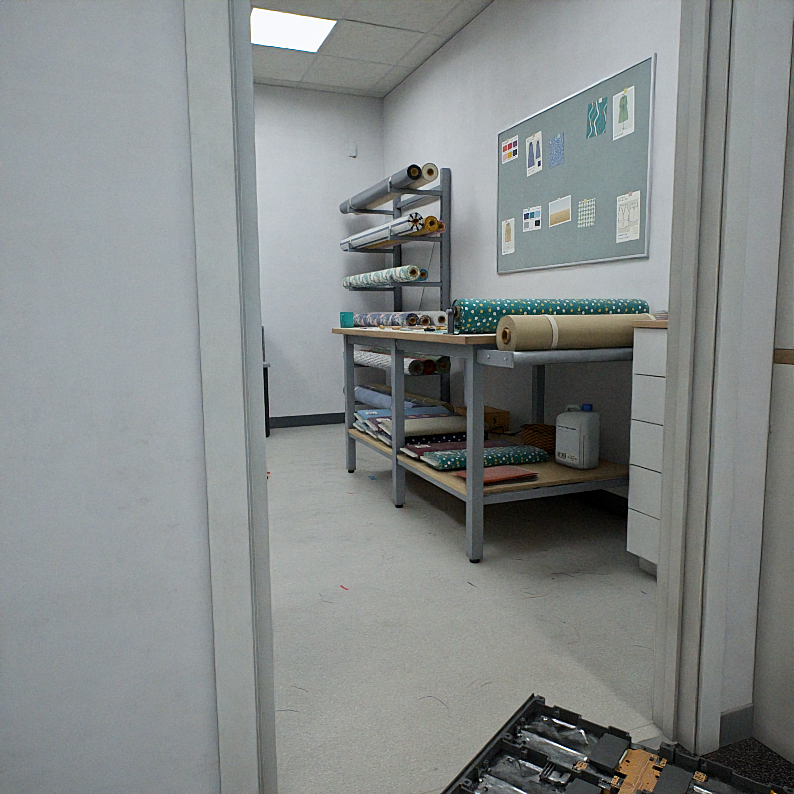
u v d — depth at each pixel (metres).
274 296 5.557
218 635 1.009
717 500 1.375
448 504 3.364
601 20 3.077
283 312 5.601
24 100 0.848
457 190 4.517
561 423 2.979
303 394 5.746
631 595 2.264
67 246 0.885
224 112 0.928
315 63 4.905
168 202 0.926
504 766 1.220
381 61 4.878
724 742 1.475
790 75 1.336
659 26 2.749
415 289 5.286
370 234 4.881
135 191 0.909
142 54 0.893
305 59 4.827
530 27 3.611
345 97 5.595
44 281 0.880
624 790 1.156
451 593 2.295
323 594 2.297
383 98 5.708
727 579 1.412
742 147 1.293
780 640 1.426
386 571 2.495
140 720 0.992
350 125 5.638
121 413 0.934
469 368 2.487
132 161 0.903
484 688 1.712
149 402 0.946
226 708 1.026
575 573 2.459
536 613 2.136
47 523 0.914
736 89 1.271
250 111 1.078
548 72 3.481
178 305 0.946
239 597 1.015
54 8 0.850
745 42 1.267
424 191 4.536
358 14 4.121
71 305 0.895
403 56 4.783
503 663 1.833
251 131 1.083
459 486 2.653
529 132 3.654
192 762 1.029
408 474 4.001
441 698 1.669
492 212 4.098
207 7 0.905
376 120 5.718
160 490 0.965
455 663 1.836
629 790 1.156
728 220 1.300
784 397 1.385
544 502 3.382
